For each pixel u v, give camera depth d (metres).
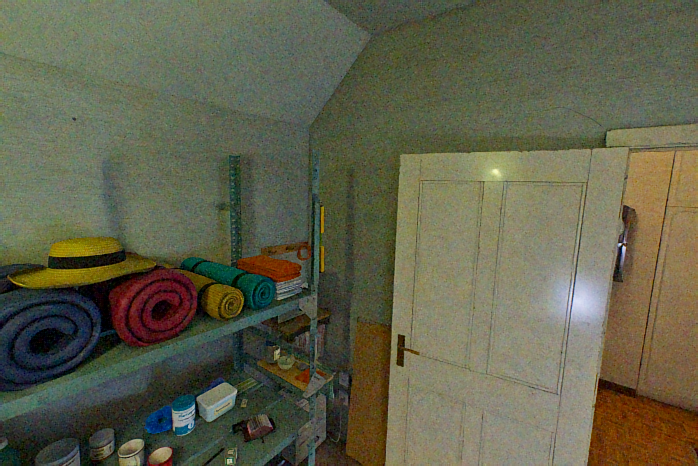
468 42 1.555
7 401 0.659
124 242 1.429
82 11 1.111
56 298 0.726
